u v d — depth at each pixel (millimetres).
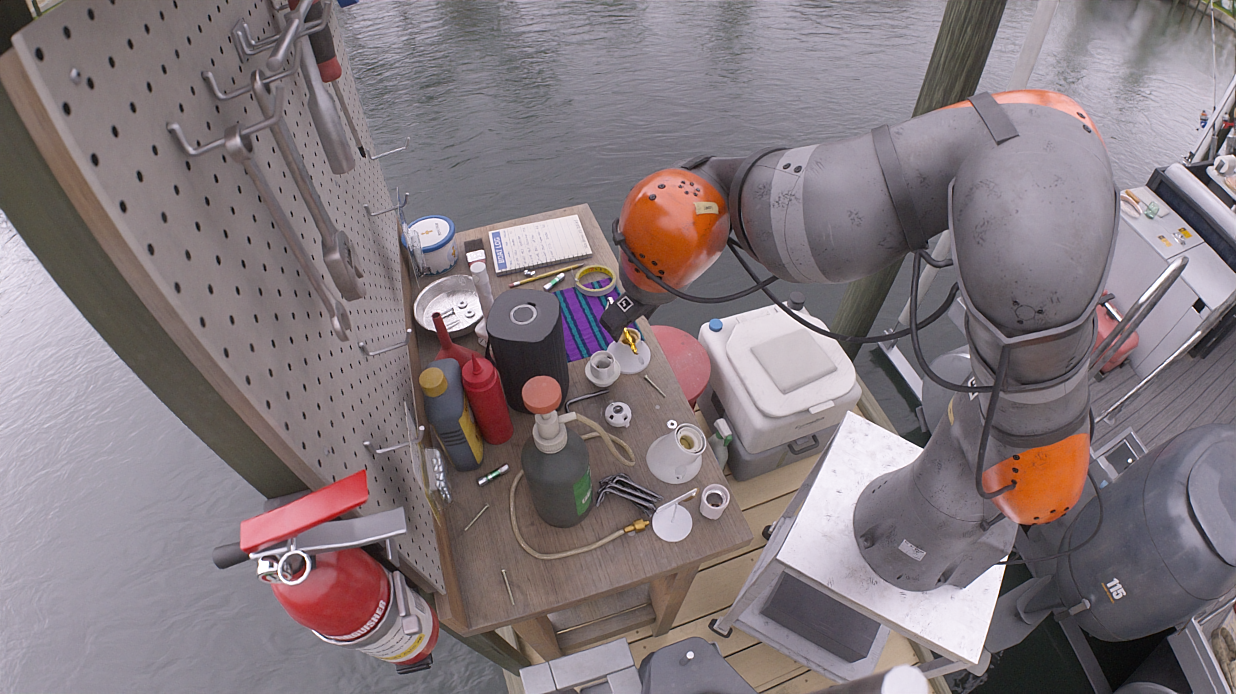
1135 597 992
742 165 520
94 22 153
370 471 478
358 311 591
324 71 479
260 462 341
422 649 514
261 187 268
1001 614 1806
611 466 854
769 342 1597
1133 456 1748
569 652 1440
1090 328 372
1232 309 1755
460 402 739
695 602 1527
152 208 204
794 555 898
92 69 155
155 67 211
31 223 164
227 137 238
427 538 624
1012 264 311
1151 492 1009
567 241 1175
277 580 317
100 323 216
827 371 1530
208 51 278
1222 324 1829
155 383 258
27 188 153
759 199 484
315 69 378
